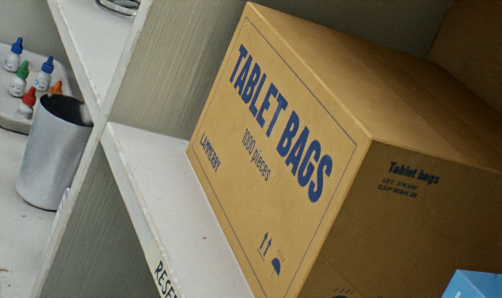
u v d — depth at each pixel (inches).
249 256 22.89
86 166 30.02
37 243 41.61
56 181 44.36
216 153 26.99
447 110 24.42
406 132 20.66
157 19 28.98
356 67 25.20
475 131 23.32
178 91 30.01
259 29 26.76
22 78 57.07
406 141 19.93
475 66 29.78
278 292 20.90
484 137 23.07
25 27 64.57
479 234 20.87
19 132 52.64
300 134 22.36
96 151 29.88
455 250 20.84
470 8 30.89
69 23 38.32
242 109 26.17
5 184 45.90
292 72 23.84
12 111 54.94
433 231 20.49
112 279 31.72
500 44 28.92
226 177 25.78
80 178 30.19
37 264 39.86
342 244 19.96
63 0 41.37
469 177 20.25
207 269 22.52
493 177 20.42
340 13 30.79
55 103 46.56
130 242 31.41
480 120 24.80
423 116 22.74
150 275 32.11
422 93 25.26
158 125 30.21
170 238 23.39
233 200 24.85
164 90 29.86
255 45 26.68
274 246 21.81
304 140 22.07
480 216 20.70
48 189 44.44
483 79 29.21
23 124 52.10
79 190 30.18
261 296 21.61
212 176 26.75
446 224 20.52
